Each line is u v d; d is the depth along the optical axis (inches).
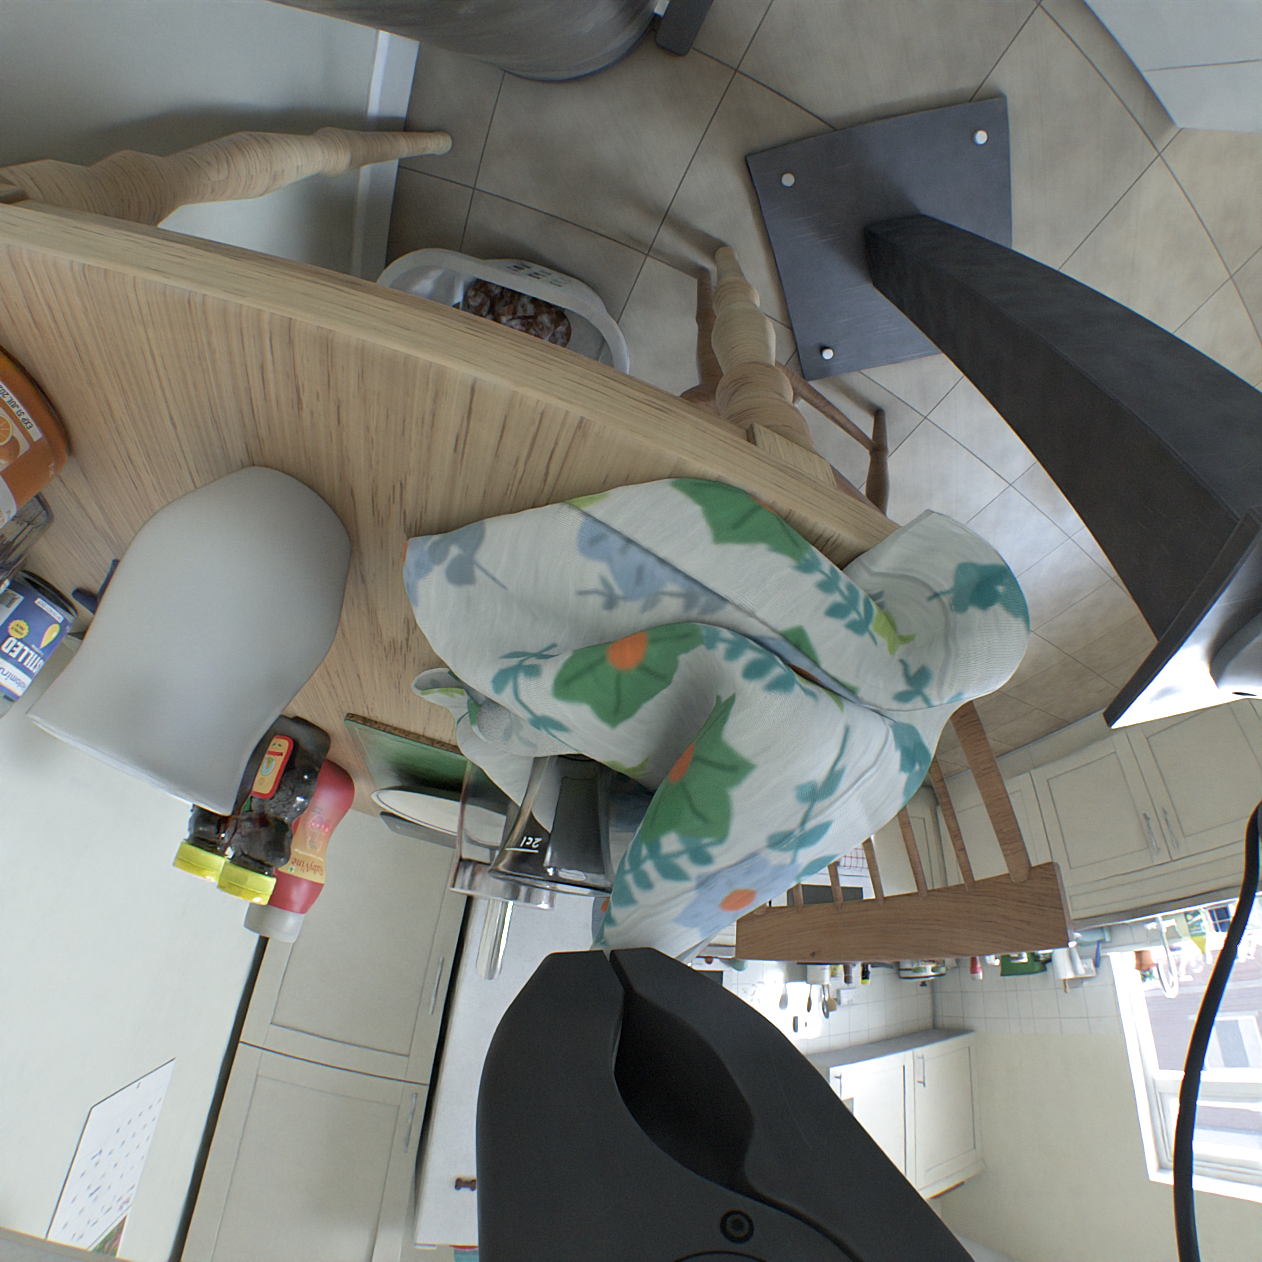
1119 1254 29.71
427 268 19.93
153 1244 14.92
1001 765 81.34
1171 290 19.79
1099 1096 46.48
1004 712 67.43
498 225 24.47
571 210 23.72
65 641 10.25
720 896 4.76
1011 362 12.02
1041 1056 59.08
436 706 10.34
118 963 16.05
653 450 4.70
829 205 21.64
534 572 5.03
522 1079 2.38
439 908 48.62
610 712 4.90
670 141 20.24
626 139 20.29
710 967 62.06
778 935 21.29
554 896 8.83
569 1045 2.80
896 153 18.61
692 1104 2.90
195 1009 24.52
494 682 5.04
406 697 10.18
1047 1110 52.28
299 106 12.58
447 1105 33.31
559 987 3.65
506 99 18.49
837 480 18.21
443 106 18.57
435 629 5.56
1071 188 17.58
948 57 14.35
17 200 4.24
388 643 8.30
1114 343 8.68
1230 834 38.50
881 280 22.82
